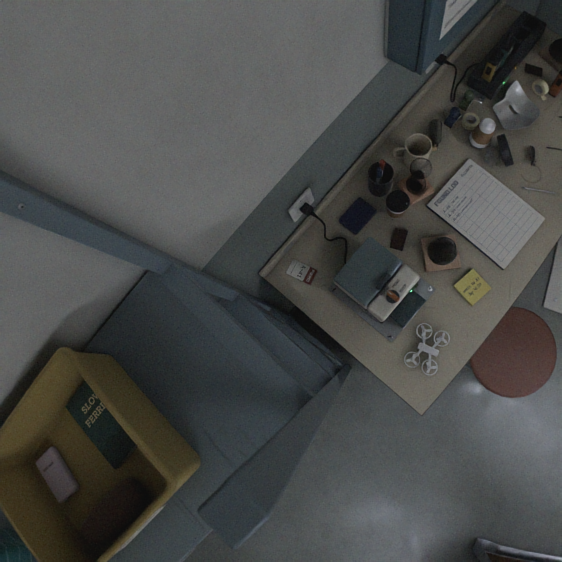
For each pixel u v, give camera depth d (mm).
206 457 578
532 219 999
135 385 618
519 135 1065
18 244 418
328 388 724
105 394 512
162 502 461
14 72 288
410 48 716
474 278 1010
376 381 1738
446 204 1065
